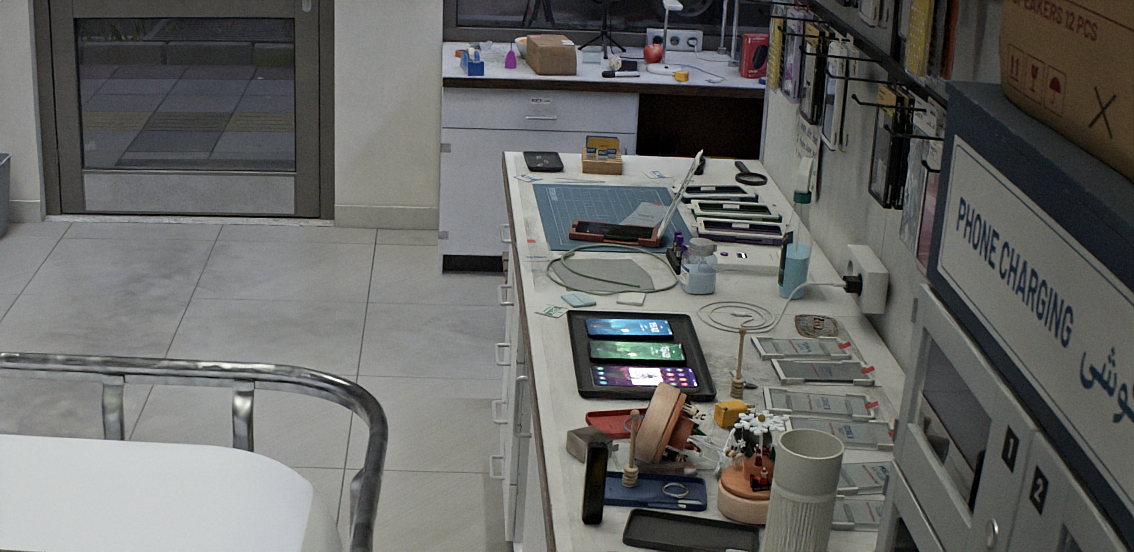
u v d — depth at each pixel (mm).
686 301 2603
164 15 5558
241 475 1445
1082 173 1007
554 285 2677
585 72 5029
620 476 1996
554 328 2490
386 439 1436
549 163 3394
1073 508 977
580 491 1967
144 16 5565
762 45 4952
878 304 2428
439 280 5209
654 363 2333
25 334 4781
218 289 5142
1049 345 1037
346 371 4497
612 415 2174
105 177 5833
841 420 2151
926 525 1312
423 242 5584
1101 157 1037
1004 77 1217
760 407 2199
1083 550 955
